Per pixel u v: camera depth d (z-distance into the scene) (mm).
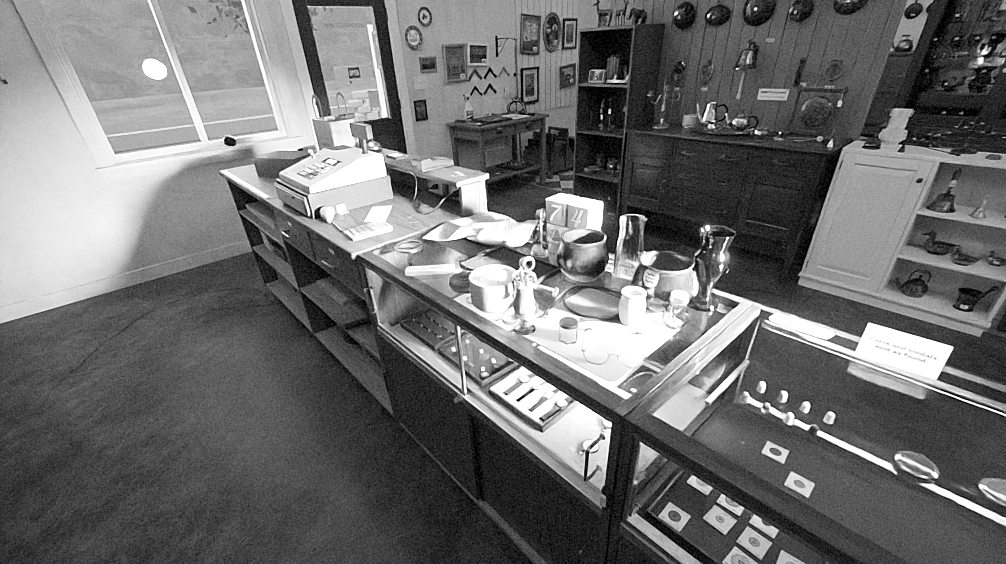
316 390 2310
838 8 2593
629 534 941
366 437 2011
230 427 2108
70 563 1566
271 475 1854
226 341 2754
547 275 1282
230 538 1619
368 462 1888
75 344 2809
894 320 2600
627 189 3650
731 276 3165
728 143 2920
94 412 2246
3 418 2241
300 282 2410
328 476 1835
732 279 3126
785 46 2872
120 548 1606
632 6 3501
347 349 2423
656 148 3329
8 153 2849
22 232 3016
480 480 1531
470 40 4759
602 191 4365
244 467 1897
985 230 2428
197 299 3259
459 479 1629
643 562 949
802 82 2876
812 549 624
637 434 804
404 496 1736
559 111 6030
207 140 3596
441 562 1506
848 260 2748
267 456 1943
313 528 1637
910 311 2613
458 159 5080
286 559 1541
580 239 1308
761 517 669
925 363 858
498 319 1110
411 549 1550
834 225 2740
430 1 4323
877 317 2635
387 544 1570
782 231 2893
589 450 896
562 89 5906
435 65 4579
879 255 2624
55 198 3065
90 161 3117
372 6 4001
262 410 2199
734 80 3162
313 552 1558
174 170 3451
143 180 3347
